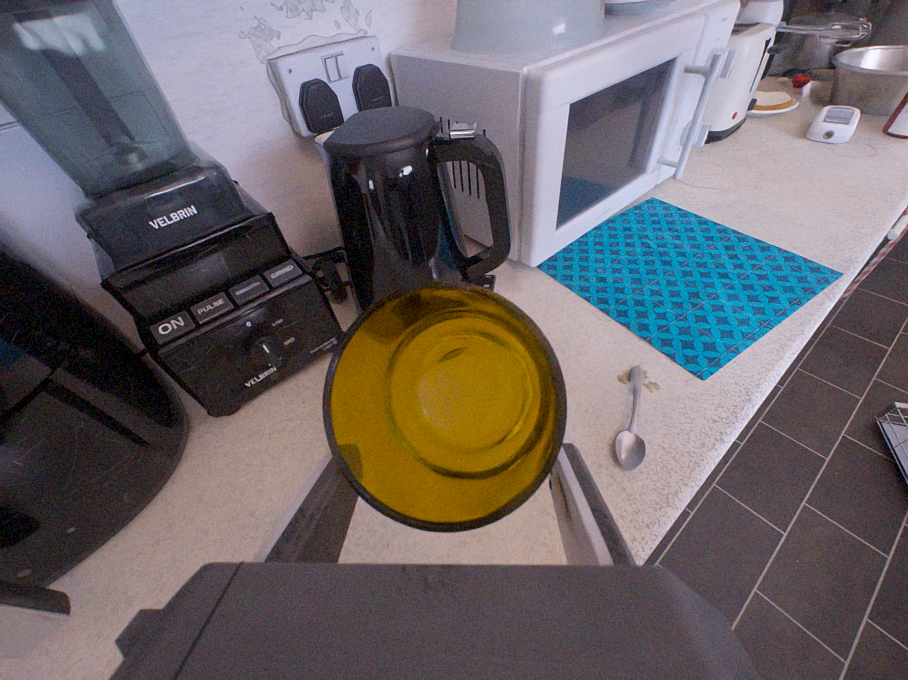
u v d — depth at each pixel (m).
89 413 0.302
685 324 0.470
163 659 0.059
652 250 0.579
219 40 0.427
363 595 0.067
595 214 0.587
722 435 0.370
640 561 0.308
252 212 0.385
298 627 0.063
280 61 0.446
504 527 0.332
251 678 0.056
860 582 0.994
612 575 0.069
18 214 0.391
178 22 0.399
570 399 0.415
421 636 0.061
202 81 0.435
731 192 0.673
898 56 0.873
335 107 0.491
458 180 0.573
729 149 0.789
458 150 0.362
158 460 0.364
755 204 0.640
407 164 0.349
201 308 0.380
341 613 0.065
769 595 0.994
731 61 0.550
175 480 0.395
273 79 0.474
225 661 0.059
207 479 0.393
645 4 0.525
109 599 0.325
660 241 0.593
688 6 0.541
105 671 0.291
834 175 0.678
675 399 0.402
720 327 0.461
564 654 0.057
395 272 0.412
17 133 0.363
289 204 0.570
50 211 0.405
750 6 0.912
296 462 0.396
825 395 1.367
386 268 0.410
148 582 0.331
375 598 0.067
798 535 1.080
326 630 0.062
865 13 1.101
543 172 0.452
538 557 0.314
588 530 0.092
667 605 0.063
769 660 0.910
